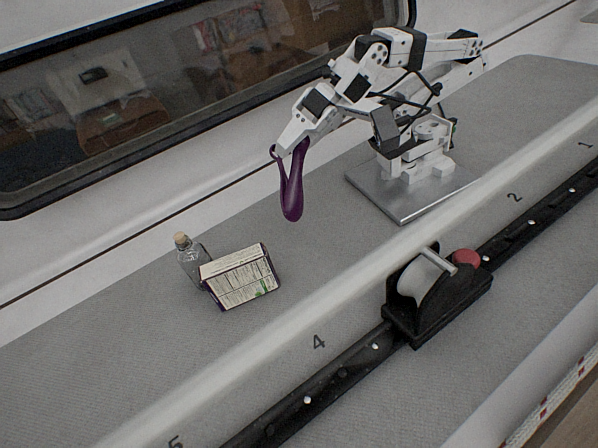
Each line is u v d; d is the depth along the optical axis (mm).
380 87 766
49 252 546
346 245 471
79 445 346
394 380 332
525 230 413
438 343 349
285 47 2509
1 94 2933
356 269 68
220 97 2938
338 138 684
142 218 599
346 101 389
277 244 499
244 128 636
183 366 387
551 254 398
